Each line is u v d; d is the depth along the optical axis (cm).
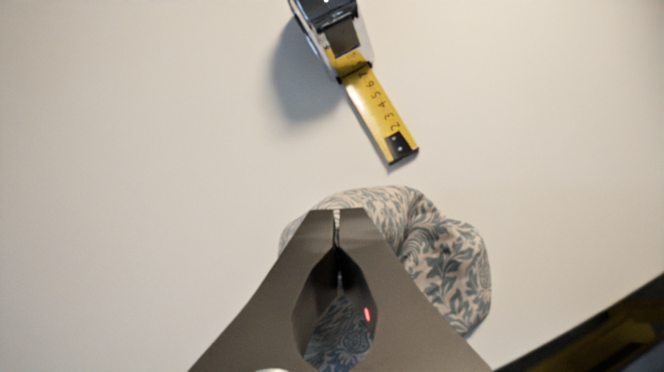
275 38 44.8
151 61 46.1
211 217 41.8
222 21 46.0
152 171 43.5
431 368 14.0
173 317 40.3
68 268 42.6
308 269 17.5
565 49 41.0
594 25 41.2
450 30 42.8
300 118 42.7
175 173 43.2
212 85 44.6
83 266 42.4
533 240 37.9
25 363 41.1
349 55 40.5
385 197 31.0
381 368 14.2
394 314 15.7
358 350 37.6
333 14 37.0
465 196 39.4
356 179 40.9
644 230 36.7
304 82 43.4
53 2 50.0
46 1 50.3
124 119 45.1
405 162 40.7
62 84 47.2
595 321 106.4
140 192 43.2
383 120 41.2
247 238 41.0
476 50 42.1
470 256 35.6
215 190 42.3
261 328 15.7
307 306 17.6
